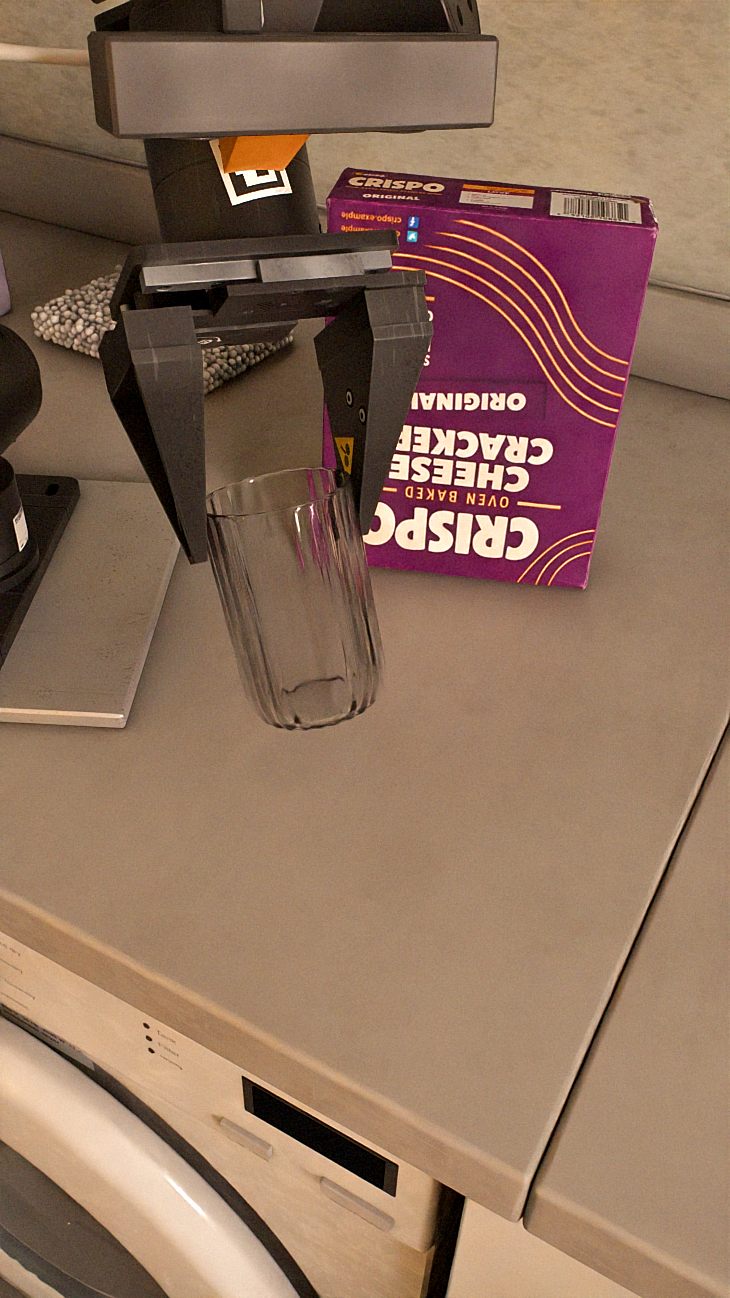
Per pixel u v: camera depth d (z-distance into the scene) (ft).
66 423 2.561
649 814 1.699
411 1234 1.727
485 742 1.807
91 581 2.053
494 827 1.670
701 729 1.844
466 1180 1.340
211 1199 2.083
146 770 1.740
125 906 1.544
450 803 1.705
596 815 1.694
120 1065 1.945
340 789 1.721
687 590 2.136
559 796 1.722
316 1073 1.378
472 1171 1.318
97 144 3.299
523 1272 1.529
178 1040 1.746
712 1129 1.324
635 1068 1.381
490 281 1.763
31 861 1.599
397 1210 1.700
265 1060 1.432
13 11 3.178
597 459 1.939
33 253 3.327
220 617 2.035
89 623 1.960
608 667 1.958
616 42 2.442
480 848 1.639
